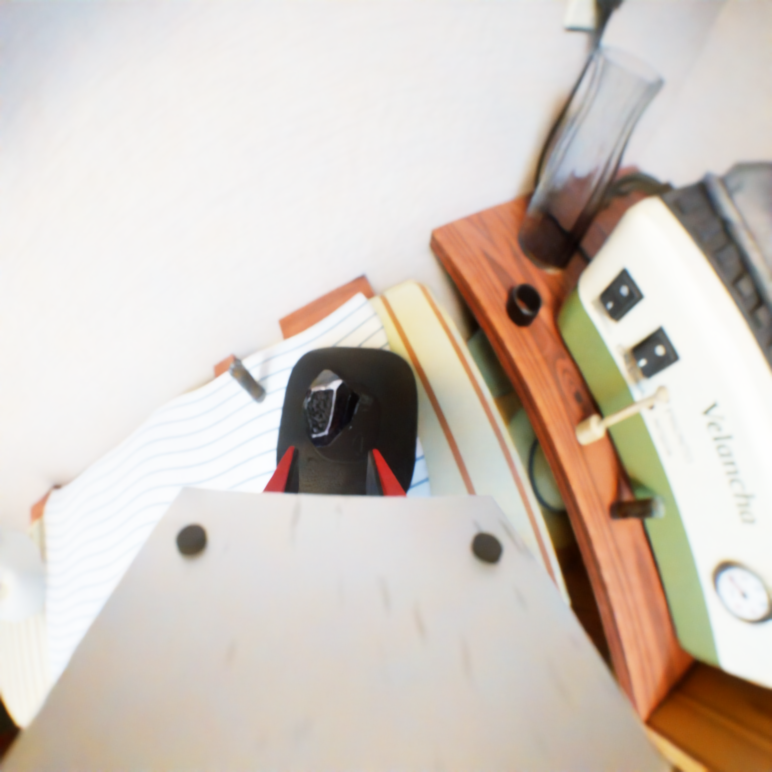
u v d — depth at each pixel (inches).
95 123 4.56
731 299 3.07
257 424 11.59
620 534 7.37
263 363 12.18
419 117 7.77
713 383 3.53
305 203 9.61
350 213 10.69
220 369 14.87
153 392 14.59
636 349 5.75
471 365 10.19
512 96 7.31
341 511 2.09
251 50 4.89
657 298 4.60
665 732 4.20
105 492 12.87
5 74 2.54
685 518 4.89
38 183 4.71
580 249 10.24
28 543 11.89
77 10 2.56
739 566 3.01
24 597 10.73
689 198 3.65
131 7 3.07
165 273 9.44
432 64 6.19
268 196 8.82
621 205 10.34
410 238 13.00
